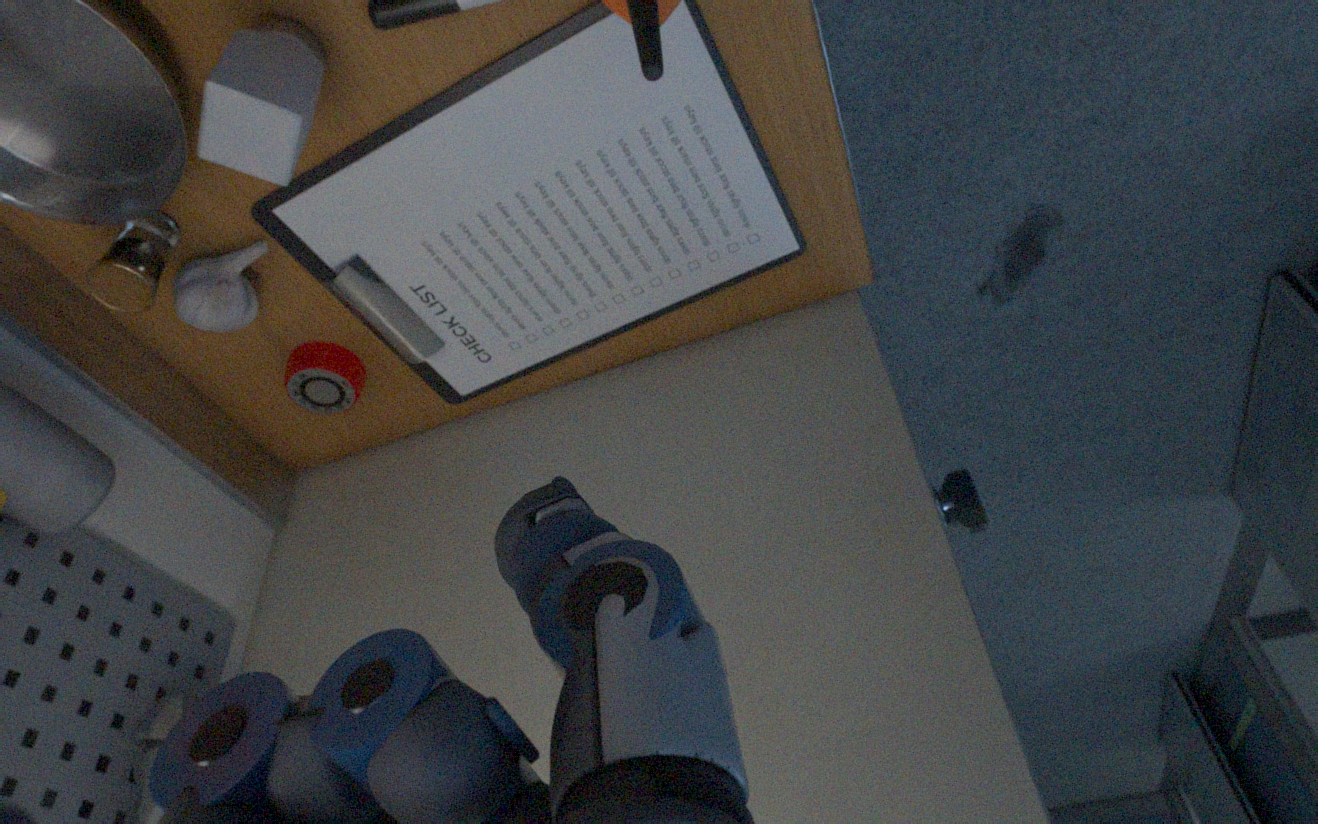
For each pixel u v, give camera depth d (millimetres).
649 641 127
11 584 485
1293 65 1456
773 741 454
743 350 641
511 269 593
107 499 572
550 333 642
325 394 648
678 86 497
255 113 399
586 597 137
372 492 705
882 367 581
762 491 556
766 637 492
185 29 459
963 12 1349
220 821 114
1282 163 1607
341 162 523
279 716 123
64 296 572
